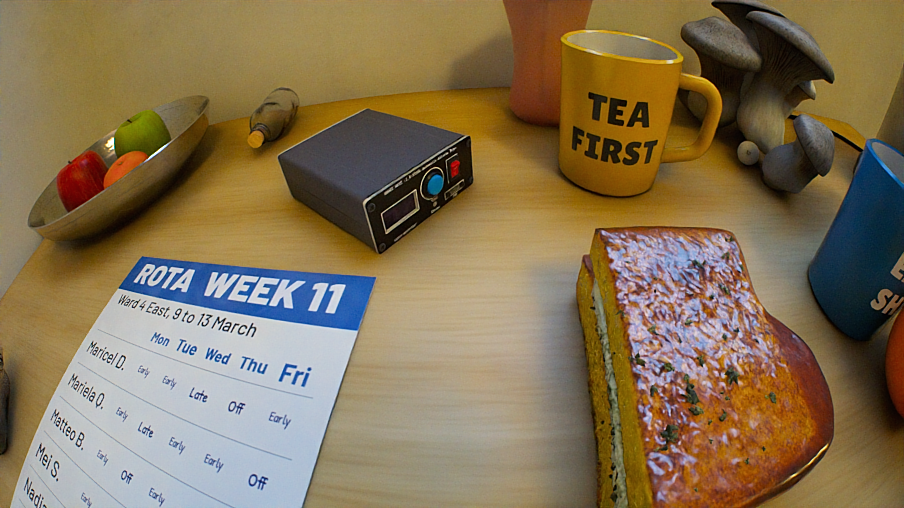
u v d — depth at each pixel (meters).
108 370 0.160
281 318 0.184
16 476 0.089
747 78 0.256
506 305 0.179
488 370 0.154
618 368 0.108
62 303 0.209
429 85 0.423
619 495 0.086
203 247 0.241
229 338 0.176
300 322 0.182
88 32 0.344
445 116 0.350
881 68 0.244
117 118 0.446
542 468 0.119
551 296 0.179
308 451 0.130
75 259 0.255
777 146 0.208
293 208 0.262
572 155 0.232
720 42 0.205
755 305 0.102
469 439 0.132
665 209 0.218
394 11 0.363
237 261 0.225
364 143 0.241
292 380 0.156
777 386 0.079
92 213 0.228
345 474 0.124
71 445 0.118
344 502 0.115
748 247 0.182
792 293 0.150
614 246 0.130
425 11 0.362
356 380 0.156
